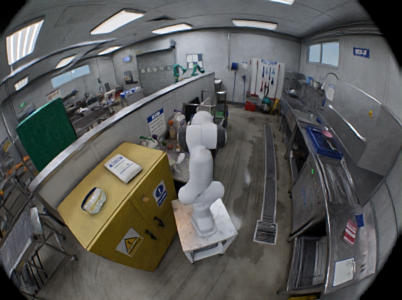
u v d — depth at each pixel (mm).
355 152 530
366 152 413
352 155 566
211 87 3149
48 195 526
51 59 1877
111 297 789
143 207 818
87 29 1479
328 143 1311
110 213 592
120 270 1138
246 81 4397
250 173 2358
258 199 1920
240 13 1911
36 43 647
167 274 1167
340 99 732
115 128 1032
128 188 726
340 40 764
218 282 1062
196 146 579
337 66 1172
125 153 988
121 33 2743
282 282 872
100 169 857
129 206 689
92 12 932
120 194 692
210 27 3543
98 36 2232
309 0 486
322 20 797
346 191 877
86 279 889
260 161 2577
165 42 4225
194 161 554
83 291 710
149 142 1347
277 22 1919
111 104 3566
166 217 1171
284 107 3018
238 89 4709
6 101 1284
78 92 4738
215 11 1956
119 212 618
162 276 1143
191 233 864
